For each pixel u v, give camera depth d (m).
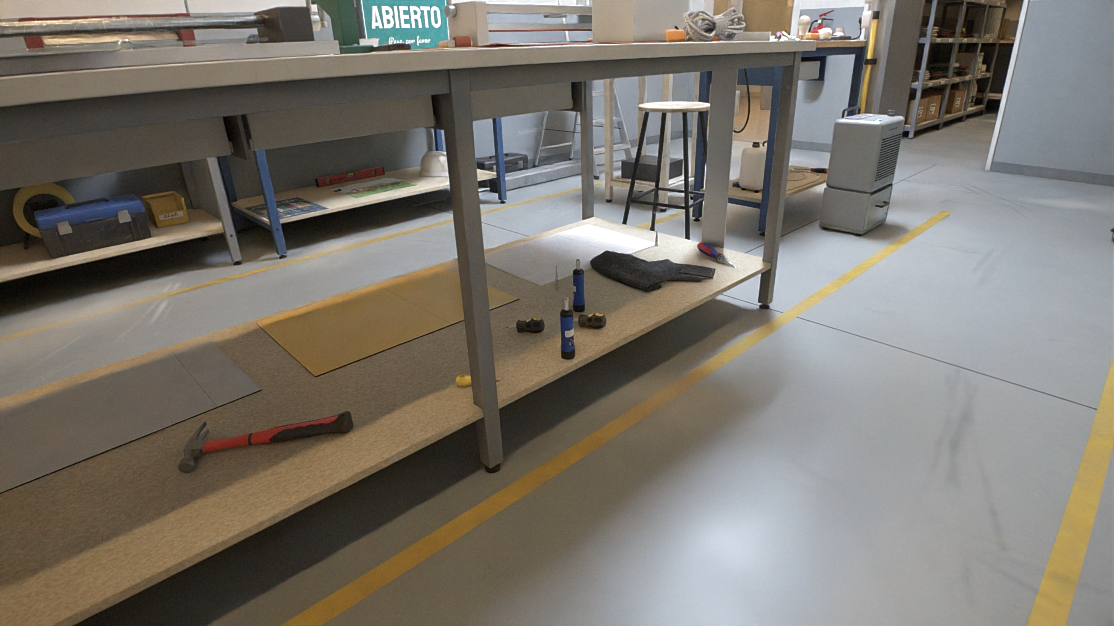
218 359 1.516
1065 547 1.082
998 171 4.165
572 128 4.936
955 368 1.703
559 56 1.102
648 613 1.002
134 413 1.290
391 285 1.958
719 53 1.445
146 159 1.104
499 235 3.066
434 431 1.206
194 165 3.108
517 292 1.876
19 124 0.635
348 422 1.198
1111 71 3.545
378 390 1.359
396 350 1.539
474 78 1.030
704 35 1.465
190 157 1.155
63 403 1.335
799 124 5.146
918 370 1.701
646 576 1.074
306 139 1.303
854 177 2.796
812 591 1.028
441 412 1.269
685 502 1.246
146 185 2.980
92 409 1.308
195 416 1.278
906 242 2.767
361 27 3.181
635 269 1.955
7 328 2.187
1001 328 1.925
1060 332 1.883
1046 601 0.978
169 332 2.107
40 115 0.646
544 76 1.135
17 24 0.824
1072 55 3.663
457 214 1.106
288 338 1.616
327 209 2.971
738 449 1.402
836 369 1.724
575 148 5.025
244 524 0.975
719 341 1.911
